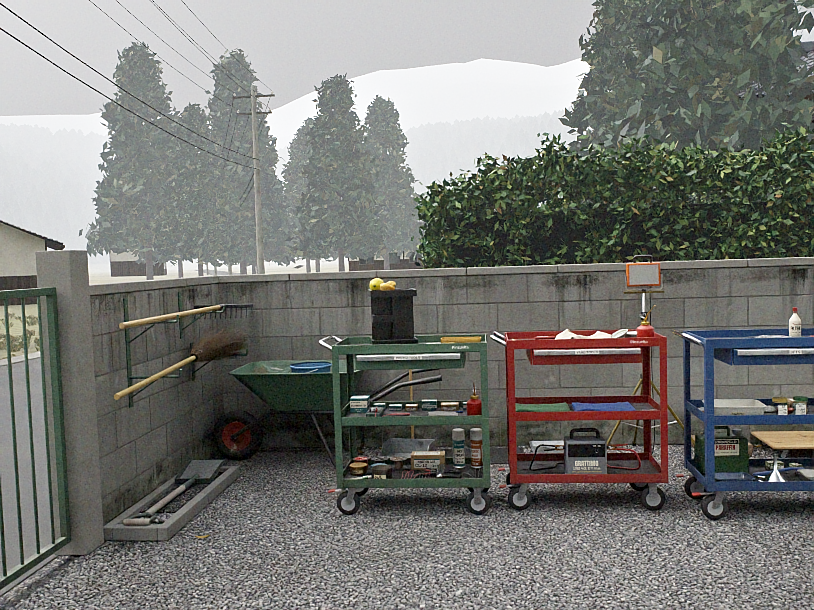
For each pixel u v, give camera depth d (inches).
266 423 216.22
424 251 267.23
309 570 130.02
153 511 153.15
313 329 213.15
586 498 162.85
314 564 132.30
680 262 202.12
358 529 148.53
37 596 123.40
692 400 160.67
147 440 167.93
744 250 253.00
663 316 203.73
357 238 1625.11
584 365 206.55
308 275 212.00
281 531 149.60
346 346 153.23
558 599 115.91
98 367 147.61
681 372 204.19
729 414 145.70
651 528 144.38
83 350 139.95
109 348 152.10
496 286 207.50
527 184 275.98
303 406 193.05
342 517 155.98
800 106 740.37
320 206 1687.56
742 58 741.68
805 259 199.02
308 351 213.68
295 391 191.12
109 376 151.81
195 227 1828.17
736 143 851.87
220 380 214.72
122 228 1923.40
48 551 131.80
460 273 207.90
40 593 124.02
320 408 192.93
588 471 155.22
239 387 216.27
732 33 760.02
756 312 201.35
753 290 201.08
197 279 198.67
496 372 208.97
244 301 214.55
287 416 215.45
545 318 206.77
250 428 199.10
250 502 167.79
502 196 260.97
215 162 1906.59
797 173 249.55
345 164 1654.83
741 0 740.84
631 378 205.56
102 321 149.61
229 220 1920.33
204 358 178.34
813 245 251.74
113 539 146.57
